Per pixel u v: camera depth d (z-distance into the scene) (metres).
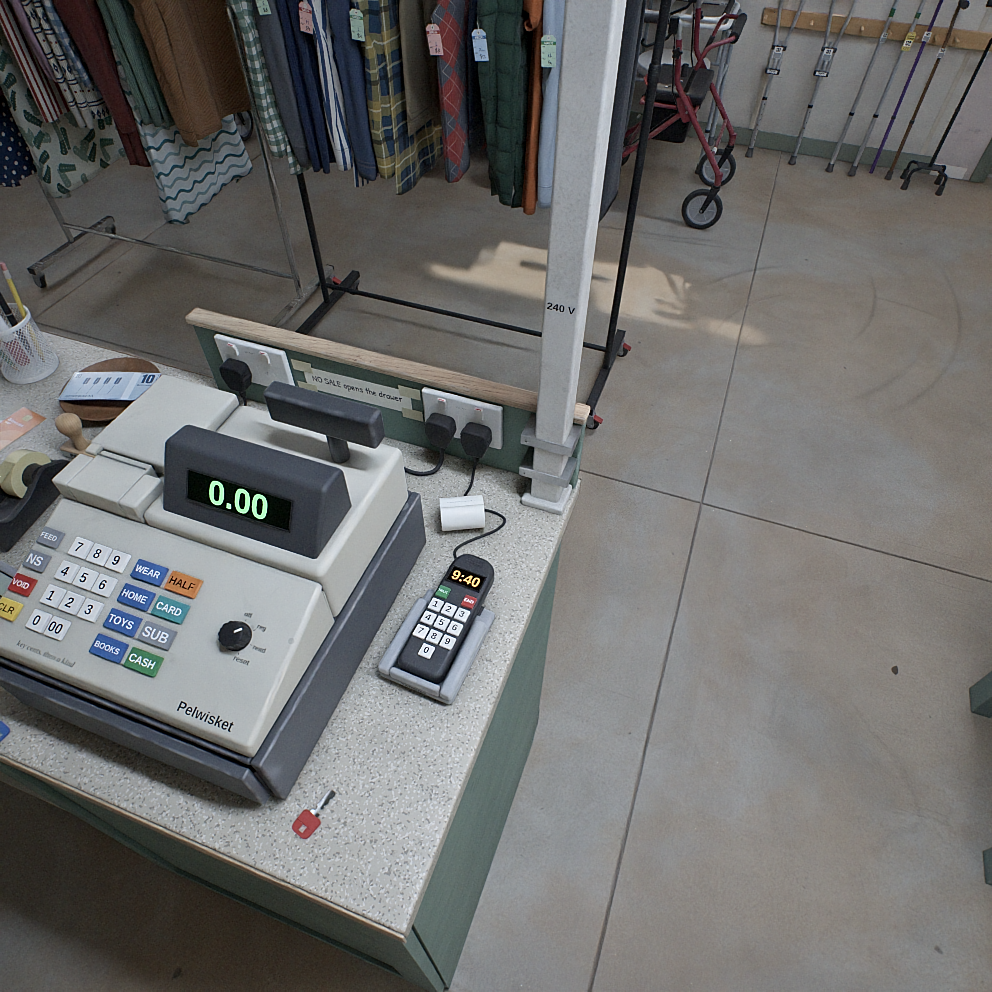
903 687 1.759
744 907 1.434
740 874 1.474
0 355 1.076
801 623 1.877
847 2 3.279
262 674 0.619
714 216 3.187
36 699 0.681
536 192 1.832
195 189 2.362
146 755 0.696
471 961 1.367
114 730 0.653
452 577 0.817
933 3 3.175
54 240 3.120
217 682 0.620
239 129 3.762
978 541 2.068
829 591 1.945
